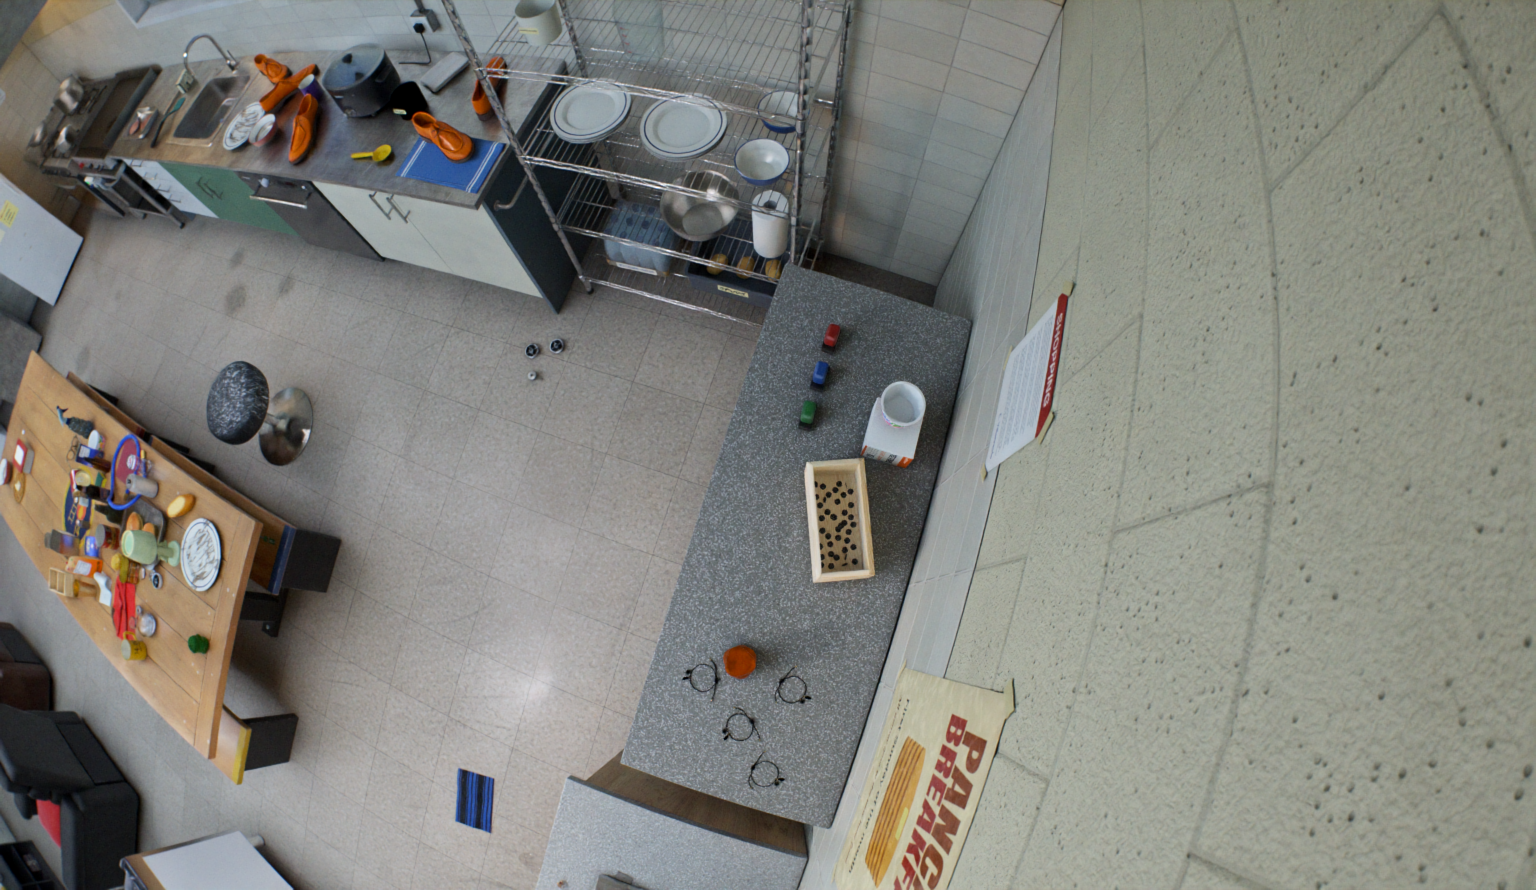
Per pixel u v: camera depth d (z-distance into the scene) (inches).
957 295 81.12
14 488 67.01
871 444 56.49
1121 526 20.85
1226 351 16.24
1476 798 4.30
